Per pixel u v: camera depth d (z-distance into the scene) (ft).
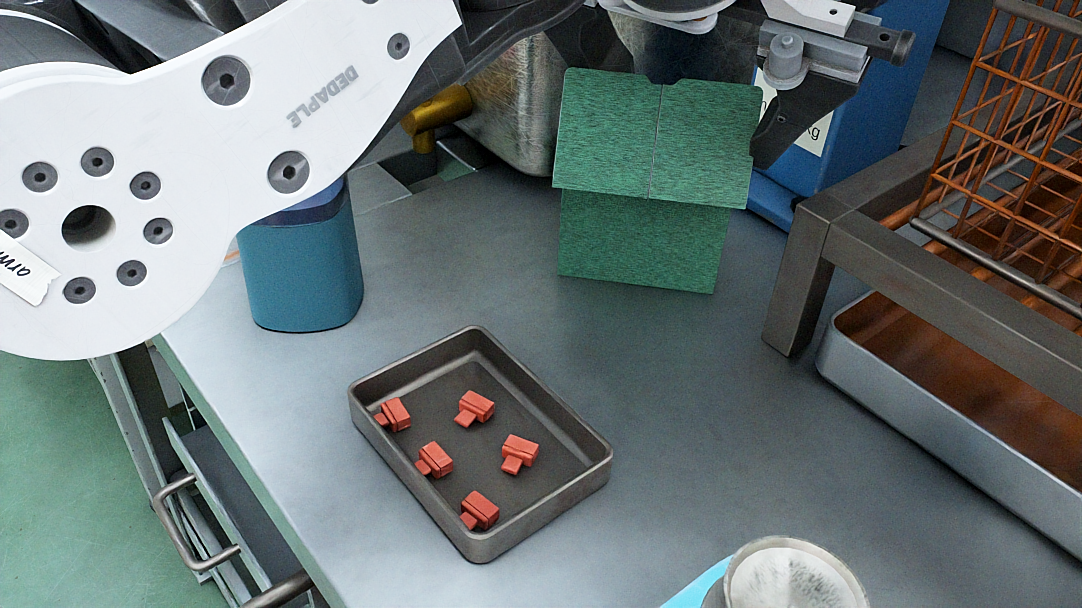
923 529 1.297
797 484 1.351
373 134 0.675
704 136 1.347
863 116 1.787
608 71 1.354
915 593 1.216
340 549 1.238
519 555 1.240
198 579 4.063
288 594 1.530
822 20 1.067
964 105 2.306
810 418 1.455
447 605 1.179
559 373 1.514
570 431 1.375
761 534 1.281
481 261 1.740
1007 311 1.222
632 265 1.672
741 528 1.287
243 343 1.543
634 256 1.657
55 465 4.556
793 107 1.194
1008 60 2.437
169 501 3.764
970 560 1.260
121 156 0.561
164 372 4.361
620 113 1.361
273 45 0.595
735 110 1.335
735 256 1.781
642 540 1.266
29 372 5.044
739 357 1.559
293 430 1.398
